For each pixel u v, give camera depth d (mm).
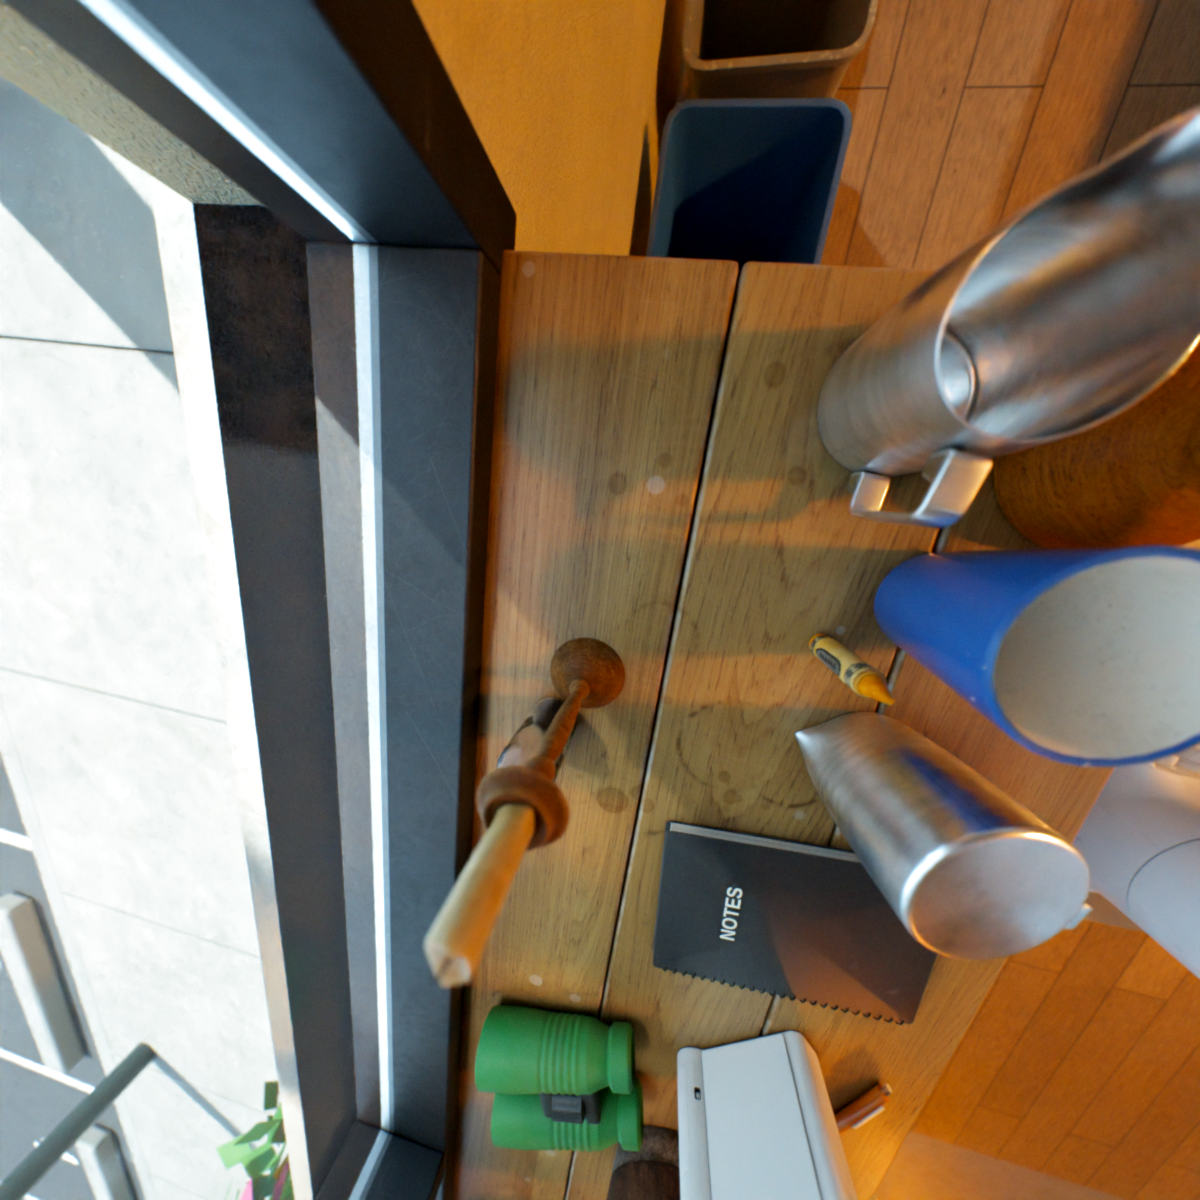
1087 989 1261
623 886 339
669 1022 350
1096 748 146
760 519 236
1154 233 119
